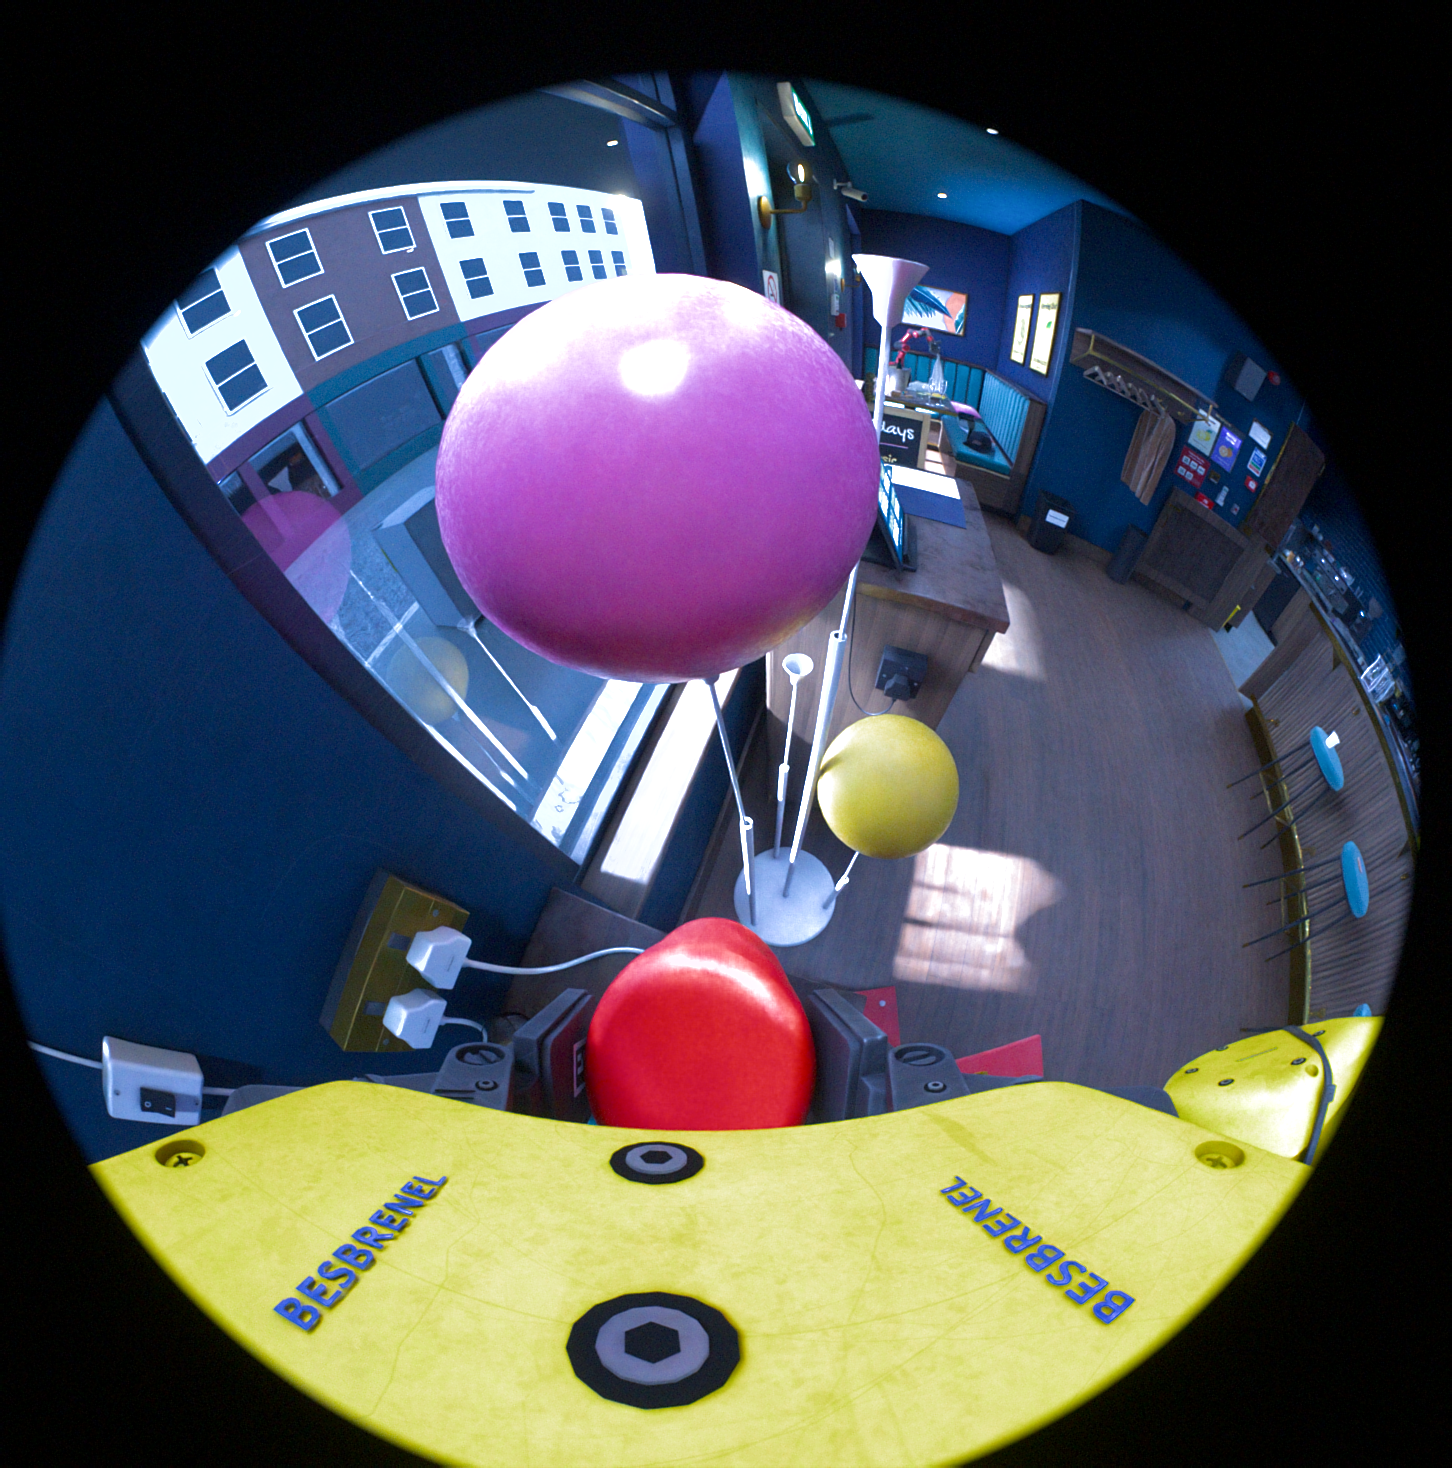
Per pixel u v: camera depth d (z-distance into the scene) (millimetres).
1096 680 1589
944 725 1585
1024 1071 339
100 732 55
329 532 231
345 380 159
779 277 535
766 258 443
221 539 128
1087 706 1529
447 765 435
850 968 1232
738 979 83
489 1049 64
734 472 103
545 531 112
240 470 124
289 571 210
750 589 136
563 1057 73
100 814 58
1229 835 1053
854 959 1243
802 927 1305
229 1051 129
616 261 304
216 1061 116
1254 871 916
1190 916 982
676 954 88
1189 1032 765
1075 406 1236
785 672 909
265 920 173
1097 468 1496
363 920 248
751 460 102
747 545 121
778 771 1307
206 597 100
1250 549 915
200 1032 109
